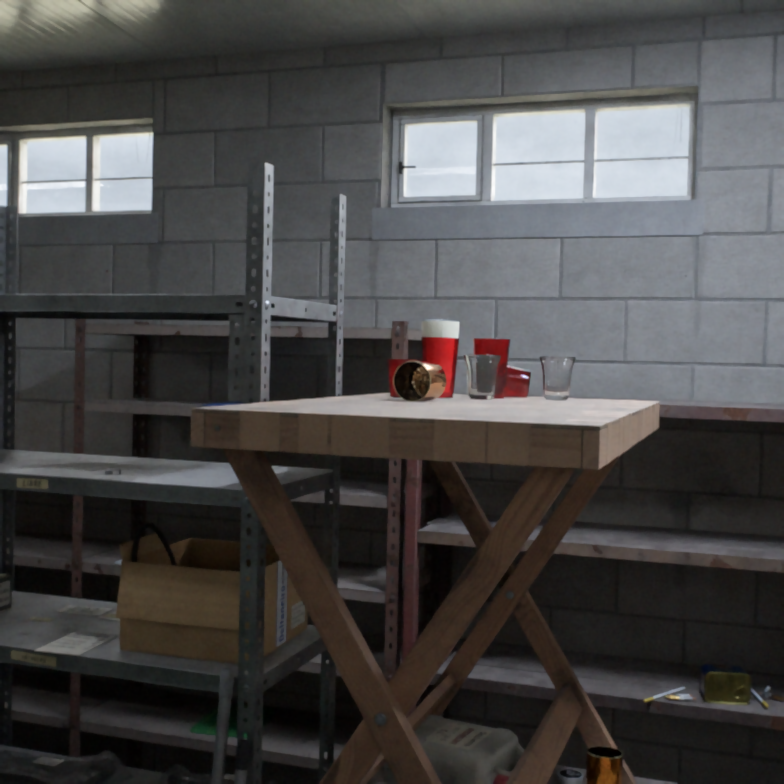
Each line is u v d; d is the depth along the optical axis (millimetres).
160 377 3816
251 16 3350
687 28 3193
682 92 3274
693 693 2933
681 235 3211
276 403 1813
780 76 3109
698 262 3197
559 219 3329
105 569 3444
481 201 3520
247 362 1902
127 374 3861
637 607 3280
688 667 3182
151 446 3835
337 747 3308
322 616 1572
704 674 2874
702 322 3198
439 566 3434
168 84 3778
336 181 3579
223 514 3745
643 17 3207
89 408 3450
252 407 1665
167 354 3805
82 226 3906
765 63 3122
